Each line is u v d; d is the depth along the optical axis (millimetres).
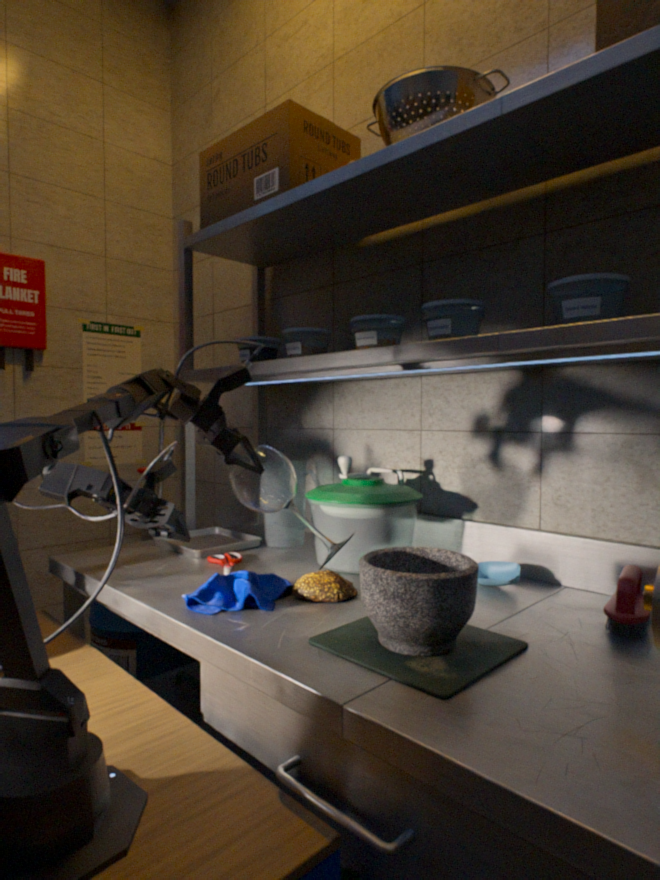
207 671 852
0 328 1693
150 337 2081
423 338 1322
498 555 1177
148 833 612
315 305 1582
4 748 601
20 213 1758
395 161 995
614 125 872
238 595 974
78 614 668
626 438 1012
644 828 439
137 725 829
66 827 570
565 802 468
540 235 1114
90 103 1900
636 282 993
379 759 608
